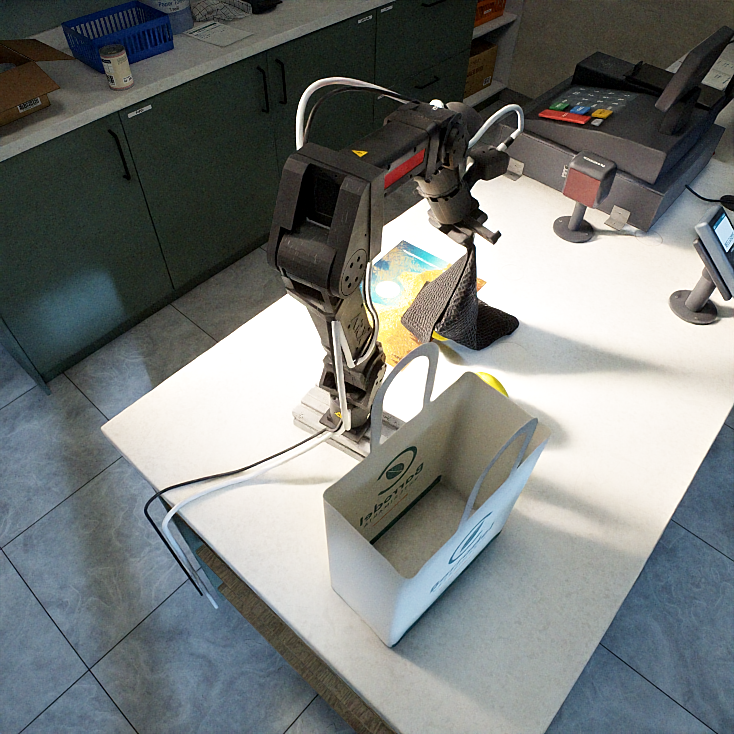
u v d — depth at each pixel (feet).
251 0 6.673
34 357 6.308
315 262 1.757
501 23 10.070
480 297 3.651
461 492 2.733
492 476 2.437
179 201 6.712
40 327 6.164
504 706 2.202
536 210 4.259
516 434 1.512
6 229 5.292
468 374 2.150
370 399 2.623
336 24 7.041
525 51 10.761
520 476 2.039
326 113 7.800
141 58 5.907
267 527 2.653
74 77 5.672
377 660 2.302
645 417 3.093
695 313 3.586
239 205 7.502
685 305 3.629
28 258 5.626
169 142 6.164
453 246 3.965
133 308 7.058
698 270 3.882
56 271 5.952
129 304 6.974
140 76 5.687
